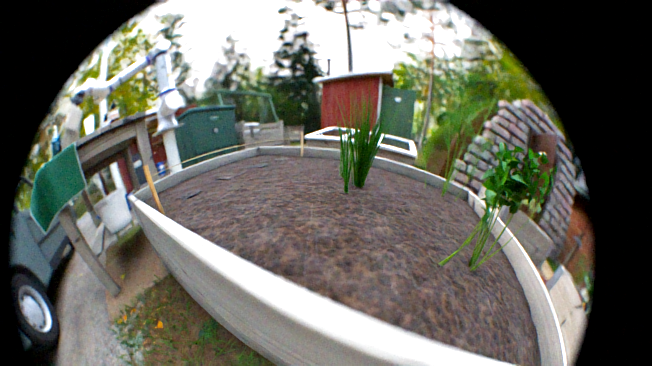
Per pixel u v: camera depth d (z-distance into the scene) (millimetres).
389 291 156
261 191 358
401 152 1173
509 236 191
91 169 429
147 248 786
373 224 252
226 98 10166
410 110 2221
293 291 98
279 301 93
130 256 727
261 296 97
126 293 518
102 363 231
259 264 188
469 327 109
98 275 382
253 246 208
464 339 103
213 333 456
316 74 4758
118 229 520
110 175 9897
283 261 189
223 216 274
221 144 1722
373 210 293
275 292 98
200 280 183
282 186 385
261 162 658
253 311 125
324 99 2893
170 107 630
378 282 163
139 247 797
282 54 3673
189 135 1330
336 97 2737
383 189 397
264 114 4306
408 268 179
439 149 2394
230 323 287
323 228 240
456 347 100
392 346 70
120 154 633
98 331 322
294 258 193
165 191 476
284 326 108
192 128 1261
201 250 127
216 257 120
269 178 445
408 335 73
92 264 344
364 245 215
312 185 393
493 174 70
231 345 415
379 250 206
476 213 366
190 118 1163
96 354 241
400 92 2042
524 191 68
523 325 76
